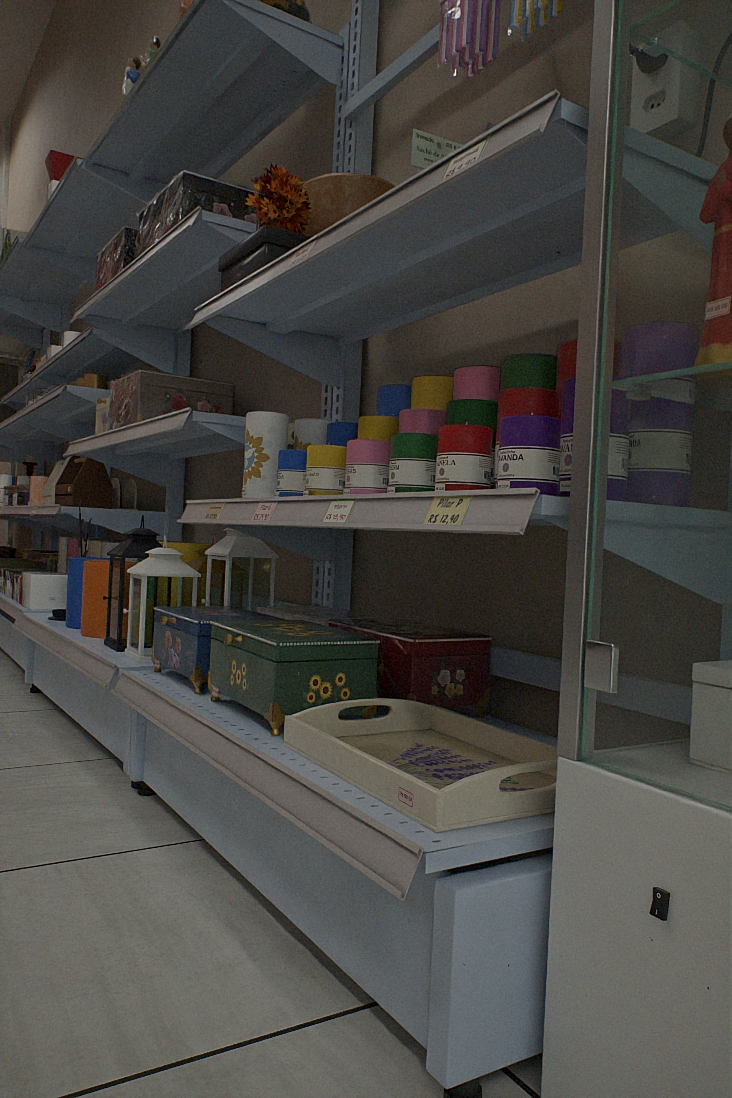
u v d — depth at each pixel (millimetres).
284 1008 831
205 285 2019
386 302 1386
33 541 4502
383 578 1586
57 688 2029
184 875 1137
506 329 1308
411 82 1568
